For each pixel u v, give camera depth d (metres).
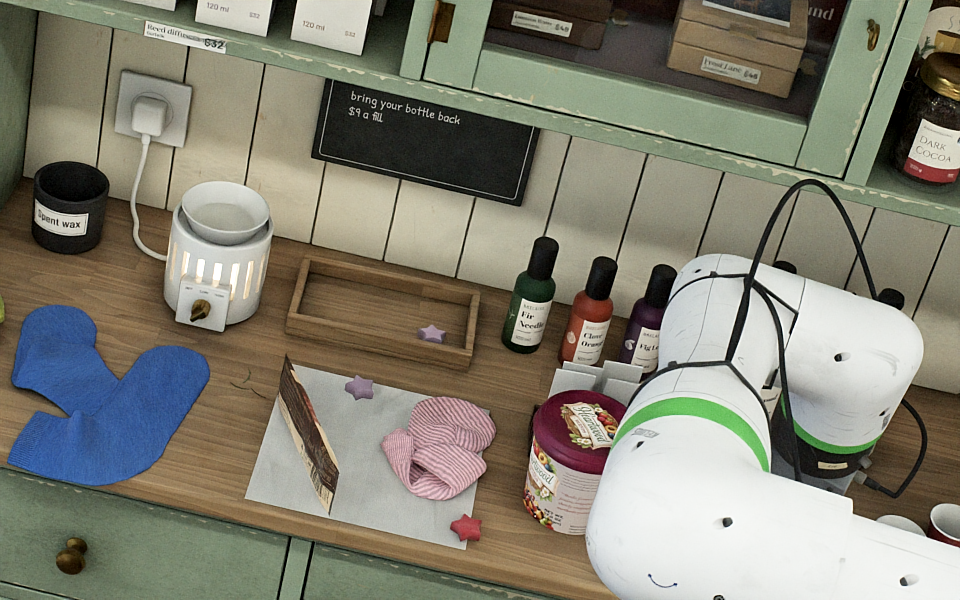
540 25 2.009
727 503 1.382
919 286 2.316
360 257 2.384
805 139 1.981
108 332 2.171
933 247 2.286
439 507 2.044
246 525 2.028
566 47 2.022
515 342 2.280
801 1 2.048
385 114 2.268
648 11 2.115
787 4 2.034
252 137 2.317
